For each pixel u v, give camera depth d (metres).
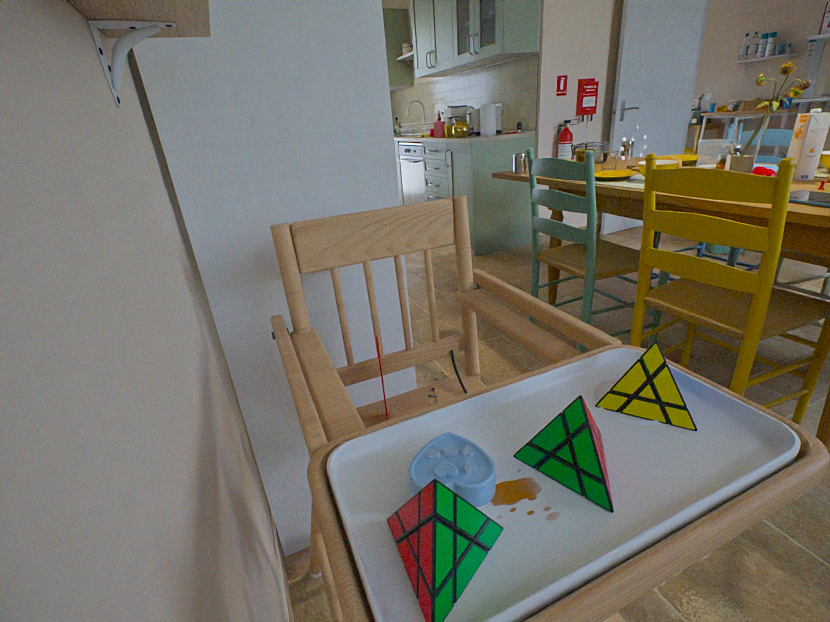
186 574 0.350
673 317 2.250
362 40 0.800
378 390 1.092
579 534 0.328
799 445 0.371
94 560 0.214
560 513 0.347
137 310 0.397
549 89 3.195
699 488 0.359
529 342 0.650
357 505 0.369
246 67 0.741
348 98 0.824
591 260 1.647
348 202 0.894
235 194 0.802
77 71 0.394
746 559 1.056
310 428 0.450
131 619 0.237
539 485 0.374
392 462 0.413
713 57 5.190
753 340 1.168
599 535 0.326
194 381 0.584
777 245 1.049
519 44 3.011
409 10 4.745
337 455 0.410
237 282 0.858
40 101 0.290
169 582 0.308
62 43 0.370
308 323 0.732
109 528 0.238
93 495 0.229
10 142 0.234
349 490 0.385
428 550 0.284
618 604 0.282
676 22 3.305
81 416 0.238
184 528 0.375
